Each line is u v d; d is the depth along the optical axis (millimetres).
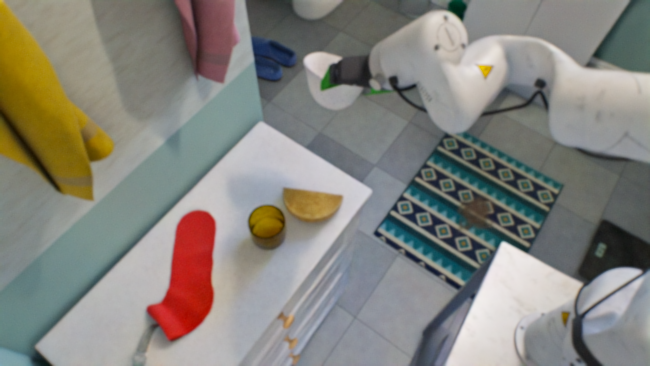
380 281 1821
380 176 2059
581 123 480
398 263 1859
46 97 545
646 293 559
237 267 987
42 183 726
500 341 908
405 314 1758
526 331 900
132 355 895
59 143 605
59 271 870
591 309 646
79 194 722
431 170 2069
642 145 445
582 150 572
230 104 1055
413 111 2245
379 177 2057
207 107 987
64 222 812
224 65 828
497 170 2075
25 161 598
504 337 912
